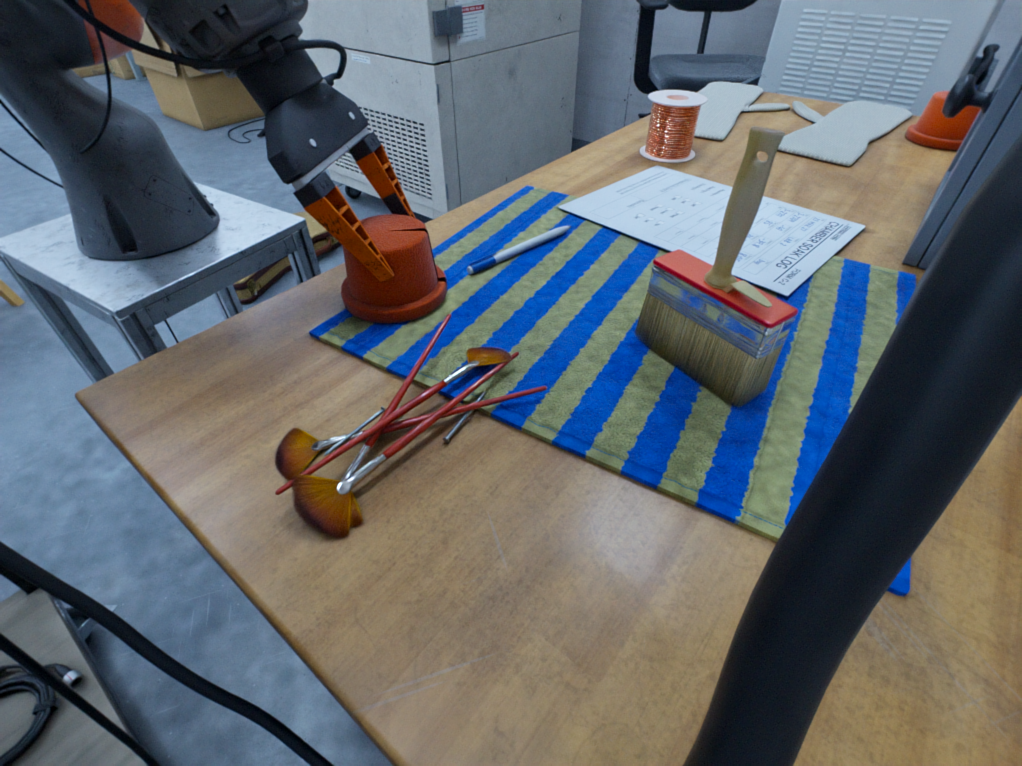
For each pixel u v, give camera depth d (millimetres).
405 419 357
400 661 250
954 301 61
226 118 3568
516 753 222
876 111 912
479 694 239
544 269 516
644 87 1912
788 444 346
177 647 1037
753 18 2230
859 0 992
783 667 80
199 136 3417
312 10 2013
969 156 457
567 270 514
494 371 383
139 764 754
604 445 345
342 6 1903
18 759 759
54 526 1242
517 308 465
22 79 752
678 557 290
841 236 566
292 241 1029
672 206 623
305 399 384
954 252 62
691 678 244
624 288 490
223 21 314
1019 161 57
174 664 286
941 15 935
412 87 1902
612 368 404
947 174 639
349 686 242
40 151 3205
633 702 236
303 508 298
